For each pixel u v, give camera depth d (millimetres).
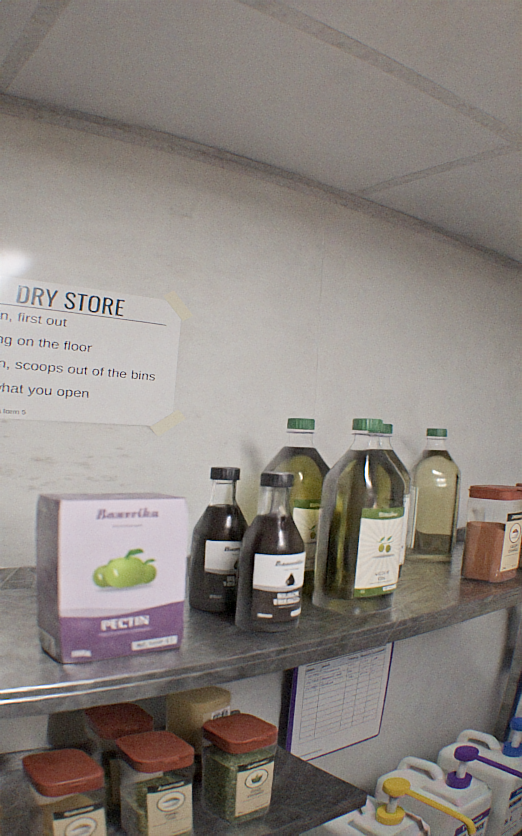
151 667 458
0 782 607
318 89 629
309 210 942
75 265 720
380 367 1036
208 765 589
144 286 777
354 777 1037
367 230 1020
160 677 453
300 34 510
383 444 1041
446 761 1028
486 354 1228
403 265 1074
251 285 877
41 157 681
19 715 382
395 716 1096
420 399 1099
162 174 785
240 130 752
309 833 804
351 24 487
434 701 1171
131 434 770
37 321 694
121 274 757
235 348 862
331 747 942
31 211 681
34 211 683
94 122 714
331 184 938
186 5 463
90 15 475
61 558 449
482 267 1228
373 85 610
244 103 673
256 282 882
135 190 762
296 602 578
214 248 838
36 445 698
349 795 635
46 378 703
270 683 905
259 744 578
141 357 775
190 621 597
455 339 1163
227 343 854
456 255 1173
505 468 1275
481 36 487
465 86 590
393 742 1100
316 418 949
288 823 568
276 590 566
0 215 659
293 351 923
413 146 772
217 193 839
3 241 664
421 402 1101
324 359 958
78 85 616
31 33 499
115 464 758
